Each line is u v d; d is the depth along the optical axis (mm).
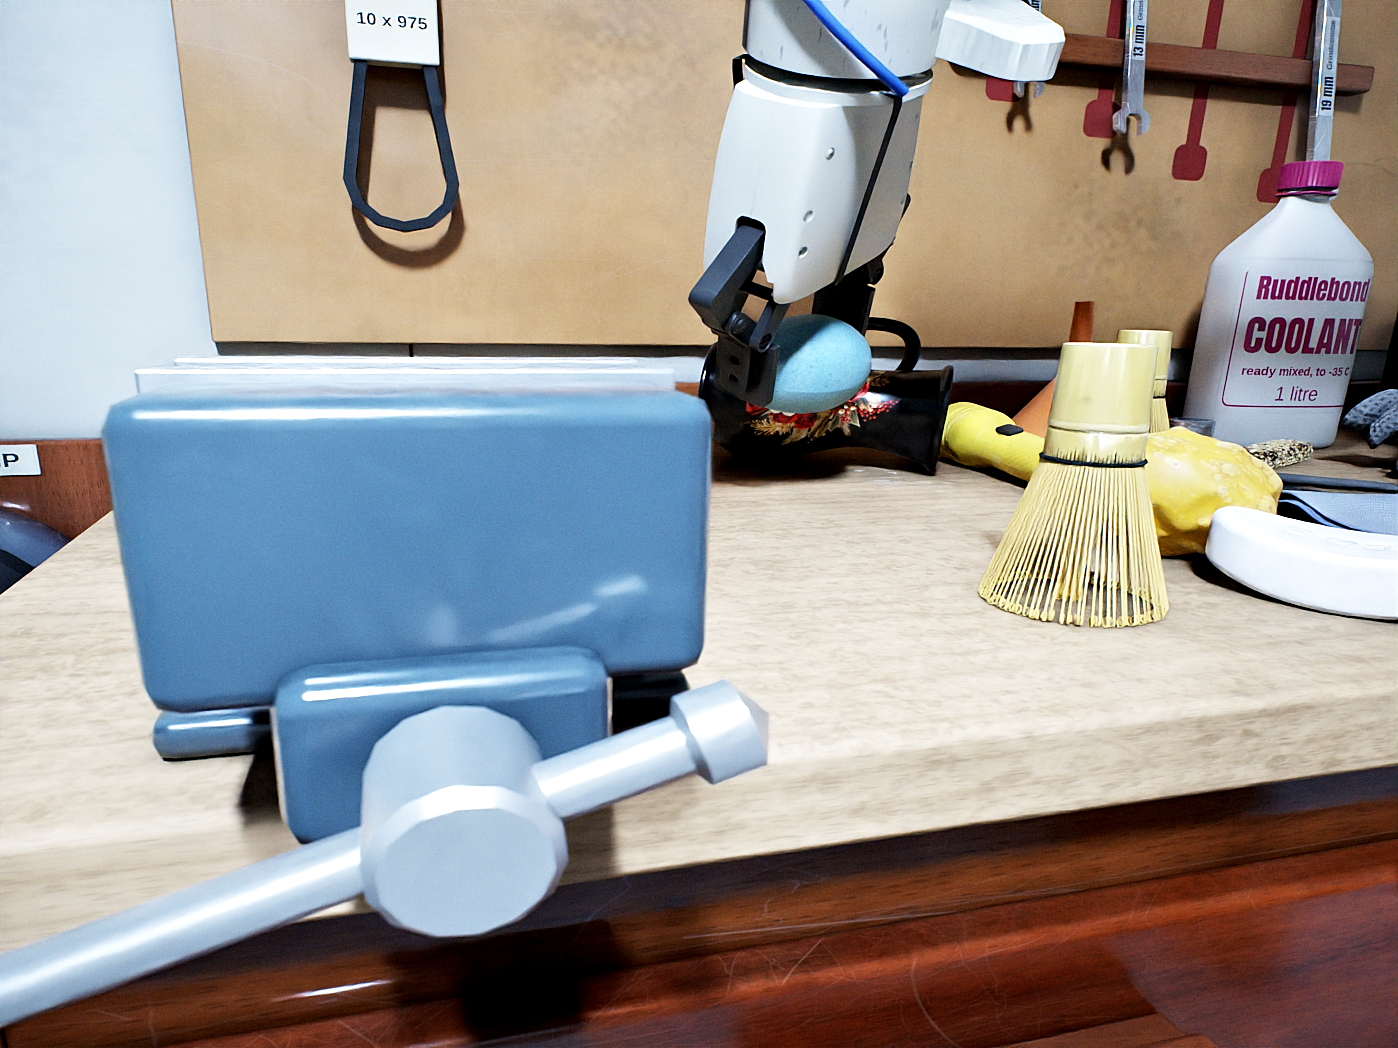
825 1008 255
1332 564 334
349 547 151
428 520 153
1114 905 284
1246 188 808
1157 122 768
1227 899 289
